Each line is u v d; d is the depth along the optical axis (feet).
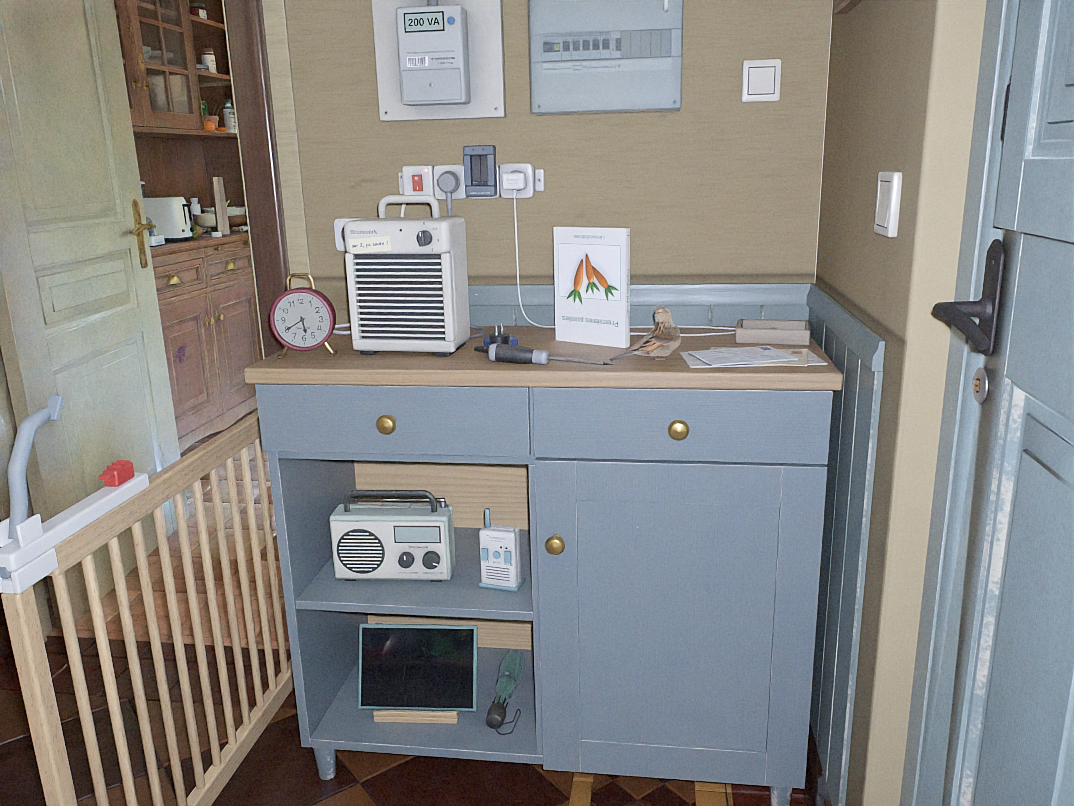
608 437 4.607
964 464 3.259
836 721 4.512
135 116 11.430
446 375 4.599
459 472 6.145
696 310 5.647
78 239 7.757
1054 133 2.452
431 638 5.711
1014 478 2.931
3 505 6.882
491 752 5.342
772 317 5.592
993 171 3.015
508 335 4.811
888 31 3.797
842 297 4.676
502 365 4.666
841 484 4.469
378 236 4.776
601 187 5.551
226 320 12.727
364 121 5.644
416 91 5.257
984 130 3.087
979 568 3.094
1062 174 2.348
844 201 4.660
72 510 3.974
